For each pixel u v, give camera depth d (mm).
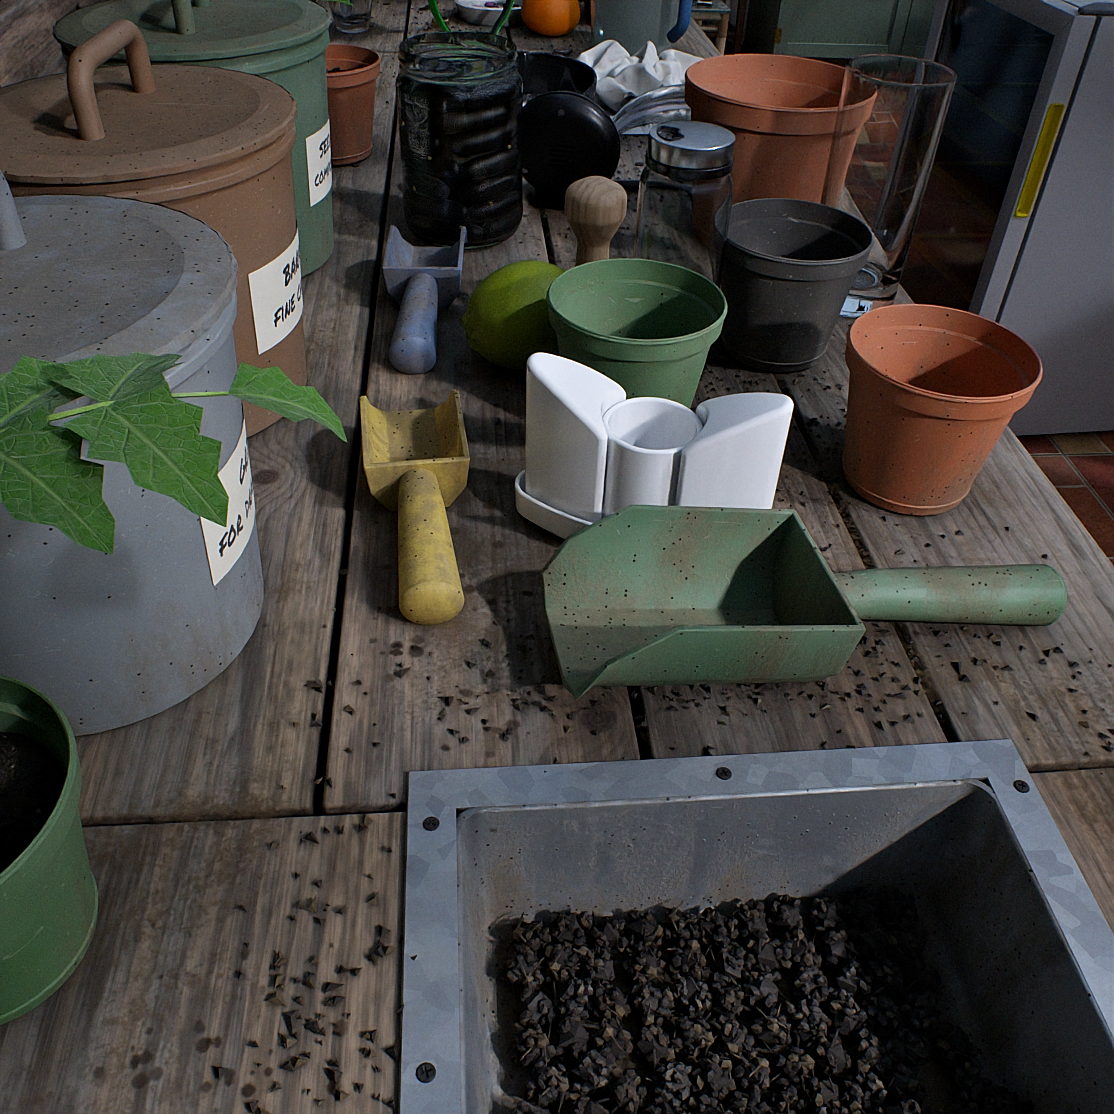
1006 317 1960
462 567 462
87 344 300
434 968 315
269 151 460
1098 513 1991
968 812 383
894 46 4175
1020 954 350
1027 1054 343
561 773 374
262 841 350
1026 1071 343
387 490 480
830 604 395
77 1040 296
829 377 603
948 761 383
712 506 442
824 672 390
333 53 850
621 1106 342
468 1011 315
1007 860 360
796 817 379
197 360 320
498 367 599
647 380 489
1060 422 2159
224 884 337
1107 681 420
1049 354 2034
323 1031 299
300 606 440
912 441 466
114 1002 305
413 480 465
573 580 418
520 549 473
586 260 621
